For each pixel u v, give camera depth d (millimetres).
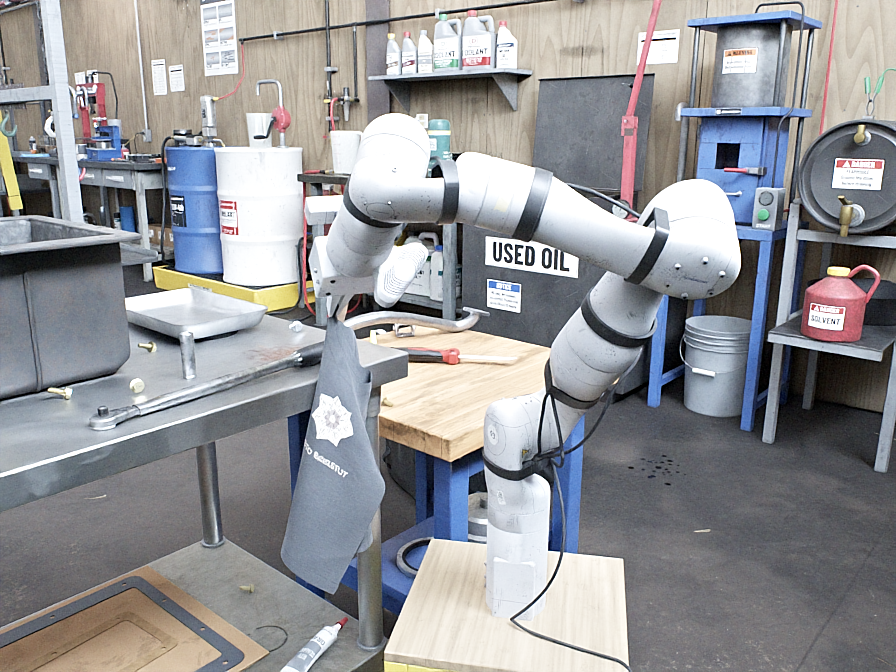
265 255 4936
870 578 1985
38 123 8179
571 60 3786
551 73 3876
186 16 5946
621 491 2468
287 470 2612
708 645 1725
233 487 2485
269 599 1441
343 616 1391
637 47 3545
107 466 845
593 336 881
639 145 3523
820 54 3040
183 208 5295
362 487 1068
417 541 1757
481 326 3639
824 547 2135
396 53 4357
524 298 3437
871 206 2452
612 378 920
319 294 921
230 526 2239
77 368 1019
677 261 728
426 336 1967
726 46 2843
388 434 1416
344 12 4781
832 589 1937
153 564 1555
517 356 1795
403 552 1710
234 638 1323
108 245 1023
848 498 2423
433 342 1911
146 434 875
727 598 1900
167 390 1010
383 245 821
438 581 1216
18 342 957
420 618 1123
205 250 5347
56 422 897
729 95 2860
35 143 7978
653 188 3624
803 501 2403
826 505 2377
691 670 1644
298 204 5035
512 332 3519
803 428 2999
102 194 7224
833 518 2296
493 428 1068
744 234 2834
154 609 1402
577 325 897
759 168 2822
